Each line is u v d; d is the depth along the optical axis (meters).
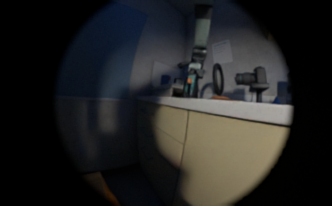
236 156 0.097
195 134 0.178
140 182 0.486
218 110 0.131
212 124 0.147
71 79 0.276
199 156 0.160
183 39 0.996
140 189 0.408
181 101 0.209
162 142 0.294
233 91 0.562
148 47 0.669
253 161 0.071
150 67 0.717
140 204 0.265
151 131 0.379
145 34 0.619
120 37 0.464
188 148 0.190
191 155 0.179
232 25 0.469
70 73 0.263
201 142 0.162
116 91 0.527
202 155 0.155
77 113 0.330
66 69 0.234
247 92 0.466
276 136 0.052
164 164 0.278
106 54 0.427
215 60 0.685
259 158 0.064
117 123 0.553
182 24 0.958
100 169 0.399
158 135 0.320
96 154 0.405
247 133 0.092
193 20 0.882
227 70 0.597
